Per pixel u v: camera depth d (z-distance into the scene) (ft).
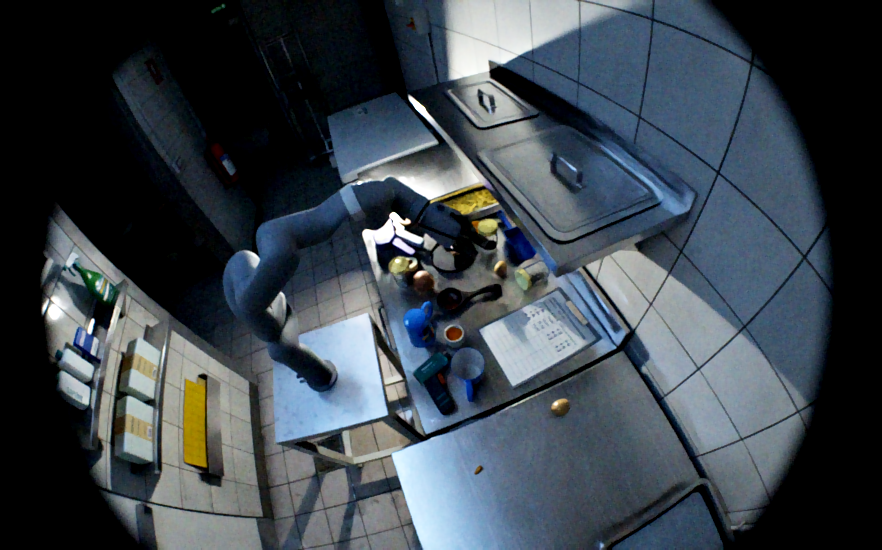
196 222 6.618
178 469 3.420
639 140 1.838
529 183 1.988
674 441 2.275
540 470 2.420
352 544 4.543
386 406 3.433
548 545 2.045
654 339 2.480
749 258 1.324
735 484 1.672
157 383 3.389
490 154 2.248
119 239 6.833
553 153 2.022
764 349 1.339
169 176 5.590
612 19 1.474
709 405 1.940
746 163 1.137
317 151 11.700
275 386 3.787
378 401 3.478
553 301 3.388
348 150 6.274
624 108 1.830
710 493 1.773
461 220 2.624
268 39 9.128
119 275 3.616
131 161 6.922
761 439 1.406
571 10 1.738
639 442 2.358
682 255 1.865
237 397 5.752
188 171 6.462
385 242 4.171
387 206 2.479
